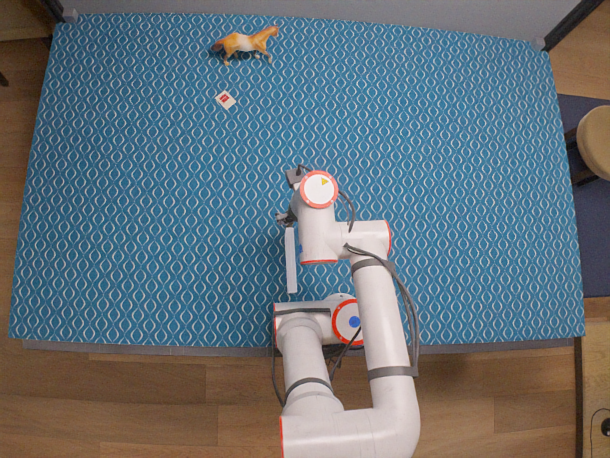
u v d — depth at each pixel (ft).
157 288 3.746
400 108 4.301
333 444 1.814
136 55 4.182
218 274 3.816
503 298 3.992
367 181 4.110
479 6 4.109
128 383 5.687
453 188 4.174
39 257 3.704
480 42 4.568
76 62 4.116
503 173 4.258
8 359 5.588
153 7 4.209
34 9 4.915
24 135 6.262
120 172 3.927
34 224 3.759
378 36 4.458
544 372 6.195
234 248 3.875
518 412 6.039
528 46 4.627
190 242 3.852
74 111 4.009
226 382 5.807
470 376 6.095
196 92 4.151
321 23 4.431
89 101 4.042
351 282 3.902
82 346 3.595
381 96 4.310
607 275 6.592
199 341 3.685
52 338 3.574
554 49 7.445
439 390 6.019
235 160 4.042
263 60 4.282
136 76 4.135
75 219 3.803
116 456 5.468
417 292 3.934
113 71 4.127
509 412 6.029
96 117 4.015
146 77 4.141
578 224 6.726
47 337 3.571
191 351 3.672
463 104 4.379
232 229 3.908
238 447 5.642
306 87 4.259
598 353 5.993
